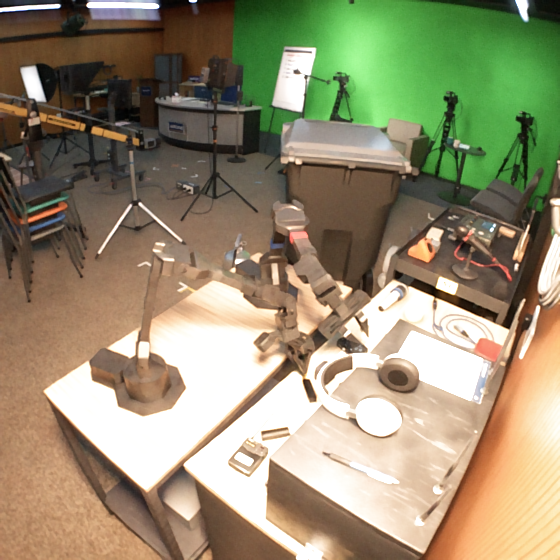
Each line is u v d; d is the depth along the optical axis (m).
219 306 1.442
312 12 6.152
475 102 5.233
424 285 2.166
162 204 4.292
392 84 5.922
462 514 0.612
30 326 2.397
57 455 1.630
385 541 0.534
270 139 7.335
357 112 6.525
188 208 3.947
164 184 4.864
